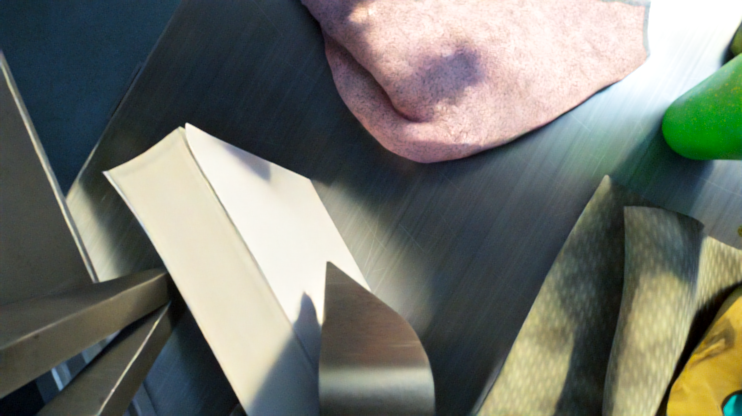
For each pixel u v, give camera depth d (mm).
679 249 256
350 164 311
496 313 304
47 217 270
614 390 258
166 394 310
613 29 302
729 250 296
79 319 91
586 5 303
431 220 307
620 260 297
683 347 263
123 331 118
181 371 310
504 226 306
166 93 317
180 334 311
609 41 298
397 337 81
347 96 297
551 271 300
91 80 1231
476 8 285
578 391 297
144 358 116
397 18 275
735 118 224
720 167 302
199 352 310
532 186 306
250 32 317
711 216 301
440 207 308
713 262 294
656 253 256
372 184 310
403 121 278
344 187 310
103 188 317
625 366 256
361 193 310
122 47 1231
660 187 303
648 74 306
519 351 299
